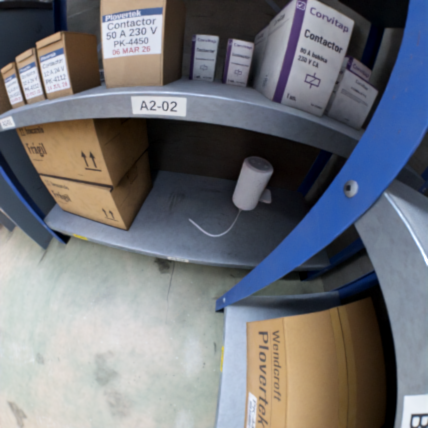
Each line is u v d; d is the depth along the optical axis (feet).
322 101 0.521
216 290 1.640
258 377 0.591
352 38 0.778
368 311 0.563
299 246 0.415
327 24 0.282
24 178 1.204
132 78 0.537
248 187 1.614
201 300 1.546
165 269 1.753
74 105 0.470
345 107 0.631
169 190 2.000
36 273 1.340
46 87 0.457
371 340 0.427
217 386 0.909
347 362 0.381
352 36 0.761
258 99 0.545
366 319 0.530
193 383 0.922
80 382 0.687
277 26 0.461
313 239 0.358
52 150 0.888
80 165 0.970
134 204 1.565
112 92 0.459
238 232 1.655
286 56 0.430
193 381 0.937
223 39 1.164
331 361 0.410
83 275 1.514
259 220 1.800
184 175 2.249
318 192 2.194
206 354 1.144
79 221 1.501
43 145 0.857
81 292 1.370
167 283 1.640
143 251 1.400
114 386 0.769
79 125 0.735
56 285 1.333
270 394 0.425
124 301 1.419
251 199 1.713
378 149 0.182
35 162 0.997
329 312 0.604
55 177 1.106
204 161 2.343
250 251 1.504
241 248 1.521
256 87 0.867
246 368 0.768
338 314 0.593
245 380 0.702
